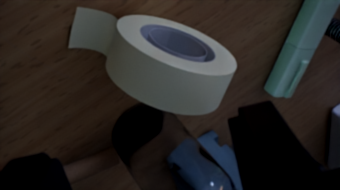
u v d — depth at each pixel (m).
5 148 0.172
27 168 0.054
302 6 0.236
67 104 0.178
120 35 0.142
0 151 0.171
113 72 0.146
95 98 0.186
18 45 0.147
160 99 0.139
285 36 0.250
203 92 0.141
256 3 0.213
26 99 0.163
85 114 0.188
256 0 0.212
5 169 0.056
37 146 0.182
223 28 0.210
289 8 0.234
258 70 0.255
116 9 0.163
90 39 0.163
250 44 0.233
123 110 0.202
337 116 0.360
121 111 0.202
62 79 0.168
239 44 0.226
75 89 0.175
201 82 0.137
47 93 0.168
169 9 0.180
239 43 0.226
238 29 0.218
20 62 0.151
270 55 0.253
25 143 0.177
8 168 0.056
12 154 0.176
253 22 0.222
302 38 0.239
